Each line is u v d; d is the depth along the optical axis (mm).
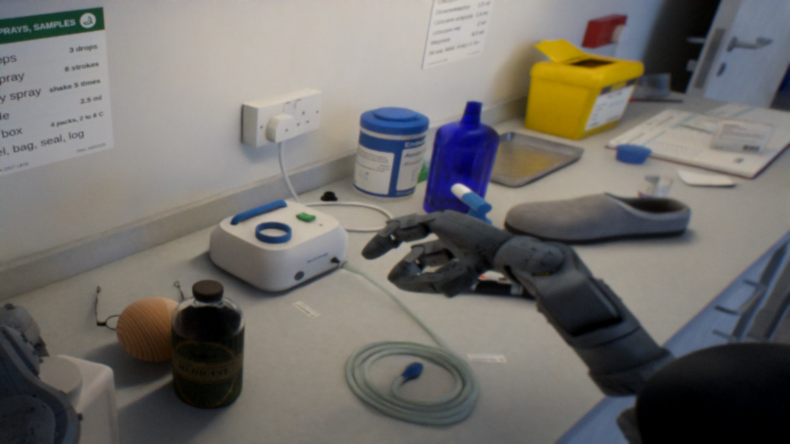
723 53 1902
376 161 1183
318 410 729
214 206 1120
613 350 558
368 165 1197
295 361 806
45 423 364
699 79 1947
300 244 930
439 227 706
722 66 1934
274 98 1113
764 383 253
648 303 907
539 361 799
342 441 688
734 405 251
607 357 561
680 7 2077
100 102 920
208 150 1087
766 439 237
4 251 927
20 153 877
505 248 650
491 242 668
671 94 1814
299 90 1156
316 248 945
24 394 378
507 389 756
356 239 1086
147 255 1048
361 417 719
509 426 704
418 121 1153
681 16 2113
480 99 1556
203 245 1075
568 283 584
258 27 1045
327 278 978
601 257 1022
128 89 943
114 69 916
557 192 1242
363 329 863
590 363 575
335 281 970
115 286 966
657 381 281
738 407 249
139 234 1041
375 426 706
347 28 1173
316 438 692
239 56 1045
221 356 695
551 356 808
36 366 401
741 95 2258
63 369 555
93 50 881
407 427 704
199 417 722
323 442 687
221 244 969
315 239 946
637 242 1063
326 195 1217
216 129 1079
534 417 715
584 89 1431
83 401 557
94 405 576
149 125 992
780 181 1273
